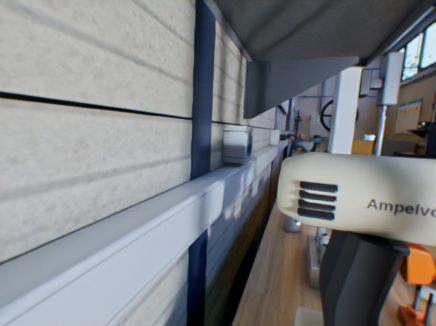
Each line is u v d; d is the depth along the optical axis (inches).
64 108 5.84
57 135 5.71
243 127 17.54
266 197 52.04
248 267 36.15
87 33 6.27
